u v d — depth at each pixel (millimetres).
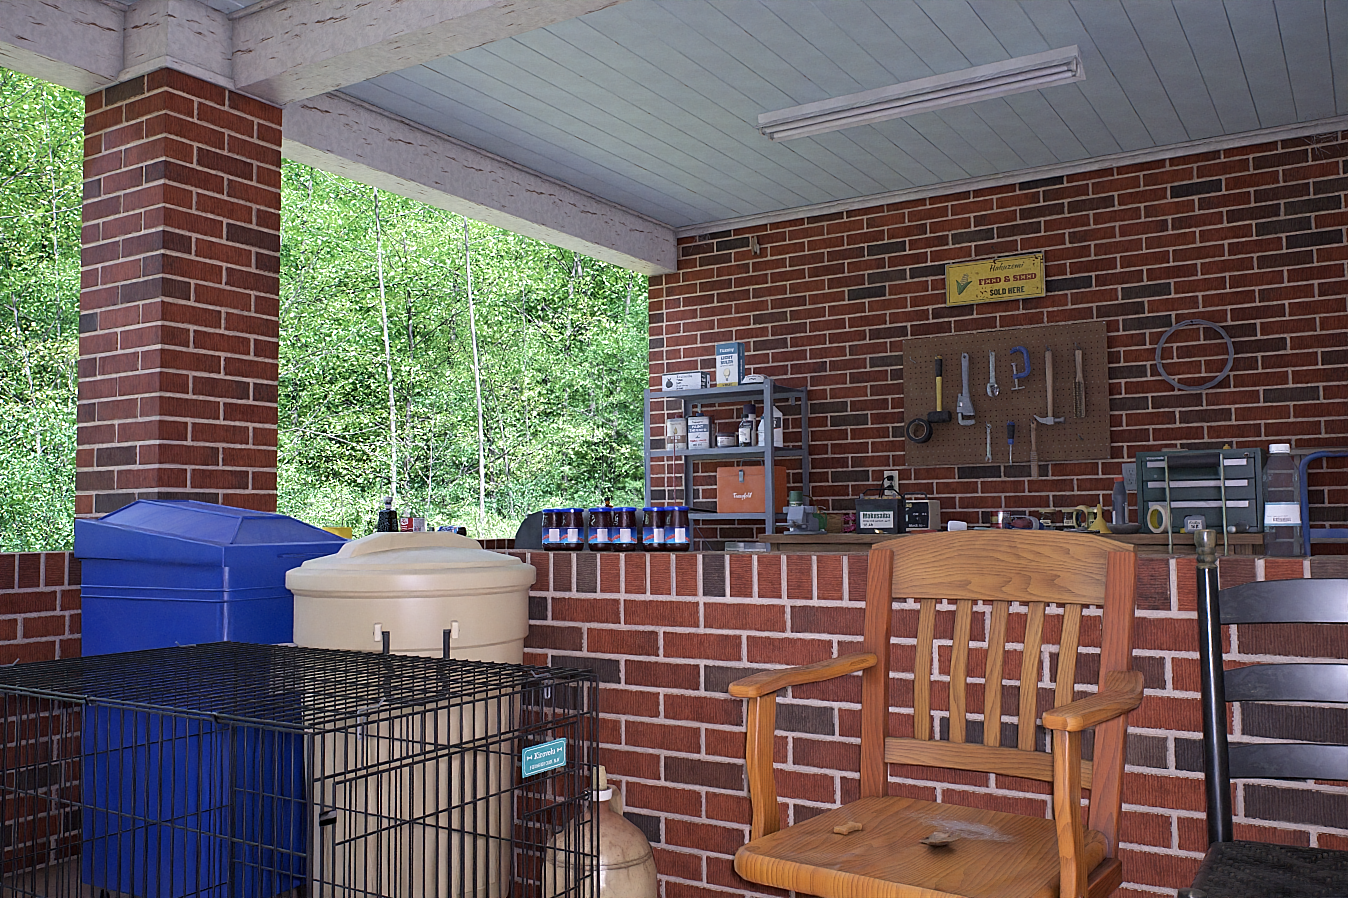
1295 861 1734
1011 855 1741
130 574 2770
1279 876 1668
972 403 5305
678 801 2553
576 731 1877
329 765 2402
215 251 3471
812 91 4251
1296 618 1869
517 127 4609
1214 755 1856
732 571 2510
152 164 3365
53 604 3218
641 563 2637
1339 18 3662
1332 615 1850
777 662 2440
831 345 5726
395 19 3175
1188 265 4859
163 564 2712
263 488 3584
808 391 5777
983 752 2031
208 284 3448
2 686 1800
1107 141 4852
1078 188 5118
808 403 5777
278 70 3432
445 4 3076
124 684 1798
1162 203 4927
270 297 3641
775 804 1900
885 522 5036
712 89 4221
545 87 4186
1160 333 4905
